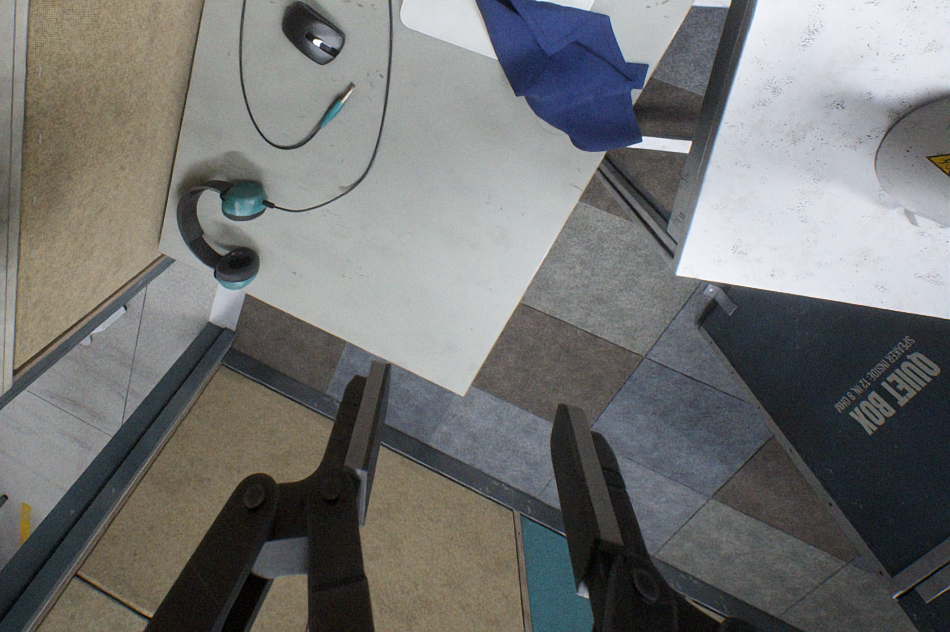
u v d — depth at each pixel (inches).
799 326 40.85
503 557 58.04
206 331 71.08
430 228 25.30
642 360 56.29
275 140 26.13
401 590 51.31
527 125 22.32
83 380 86.17
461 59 22.19
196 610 3.16
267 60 24.79
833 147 19.02
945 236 18.95
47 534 43.57
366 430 4.61
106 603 42.82
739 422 55.46
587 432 4.71
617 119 21.13
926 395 30.55
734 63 19.26
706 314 52.59
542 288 56.79
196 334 74.89
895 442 31.16
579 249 54.12
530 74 20.54
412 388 66.62
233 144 26.92
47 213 20.22
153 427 55.03
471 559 56.60
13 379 22.18
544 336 58.69
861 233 19.69
